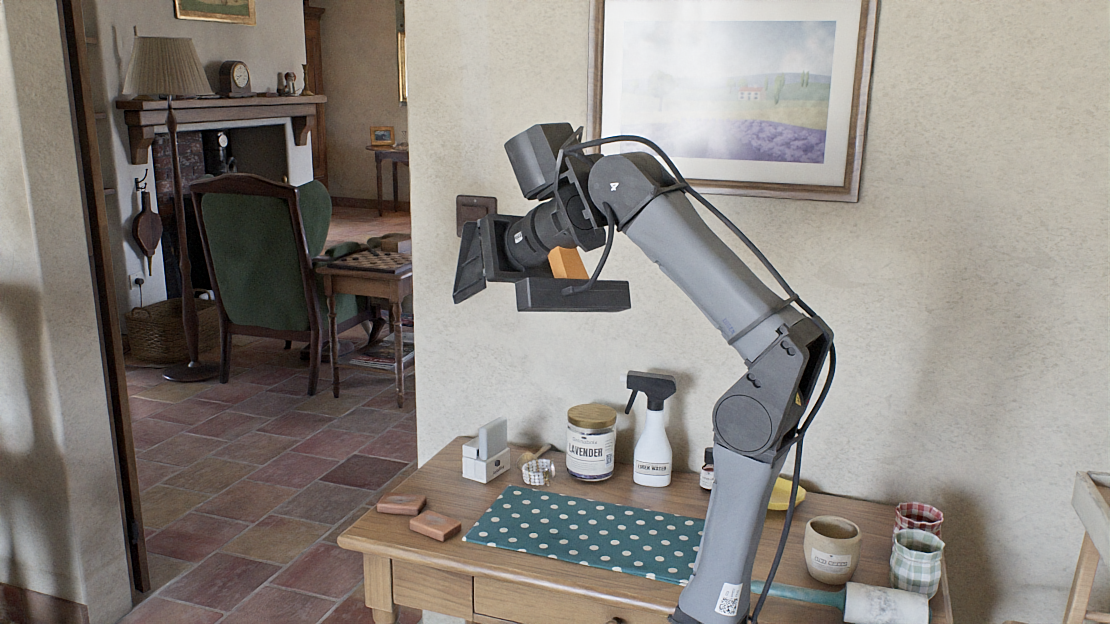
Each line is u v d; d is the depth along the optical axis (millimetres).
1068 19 1263
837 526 1300
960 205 1370
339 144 9553
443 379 1761
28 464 2230
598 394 1655
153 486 3172
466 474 1572
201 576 2613
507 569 1287
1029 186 1331
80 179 2166
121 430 2375
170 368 4339
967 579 1507
